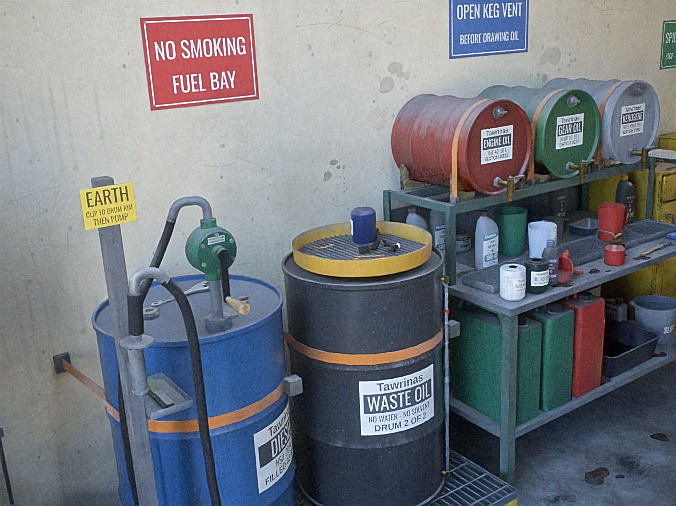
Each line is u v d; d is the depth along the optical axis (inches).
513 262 120.37
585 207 154.13
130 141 98.83
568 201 152.36
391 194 122.39
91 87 94.46
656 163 150.08
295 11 108.77
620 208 126.29
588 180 129.46
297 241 105.55
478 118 109.63
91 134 95.71
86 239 98.24
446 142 111.99
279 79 109.64
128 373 69.21
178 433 82.18
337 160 118.72
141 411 71.12
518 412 112.82
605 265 120.57
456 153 110.31
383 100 121.43
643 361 131.64
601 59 150.86
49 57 90.85
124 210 65.86
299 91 112.02
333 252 103.27
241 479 85.93
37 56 90.05
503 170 115.06
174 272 106.55
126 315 68.16
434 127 114.50
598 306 118.94
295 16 108.94
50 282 96.73
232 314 84.07
